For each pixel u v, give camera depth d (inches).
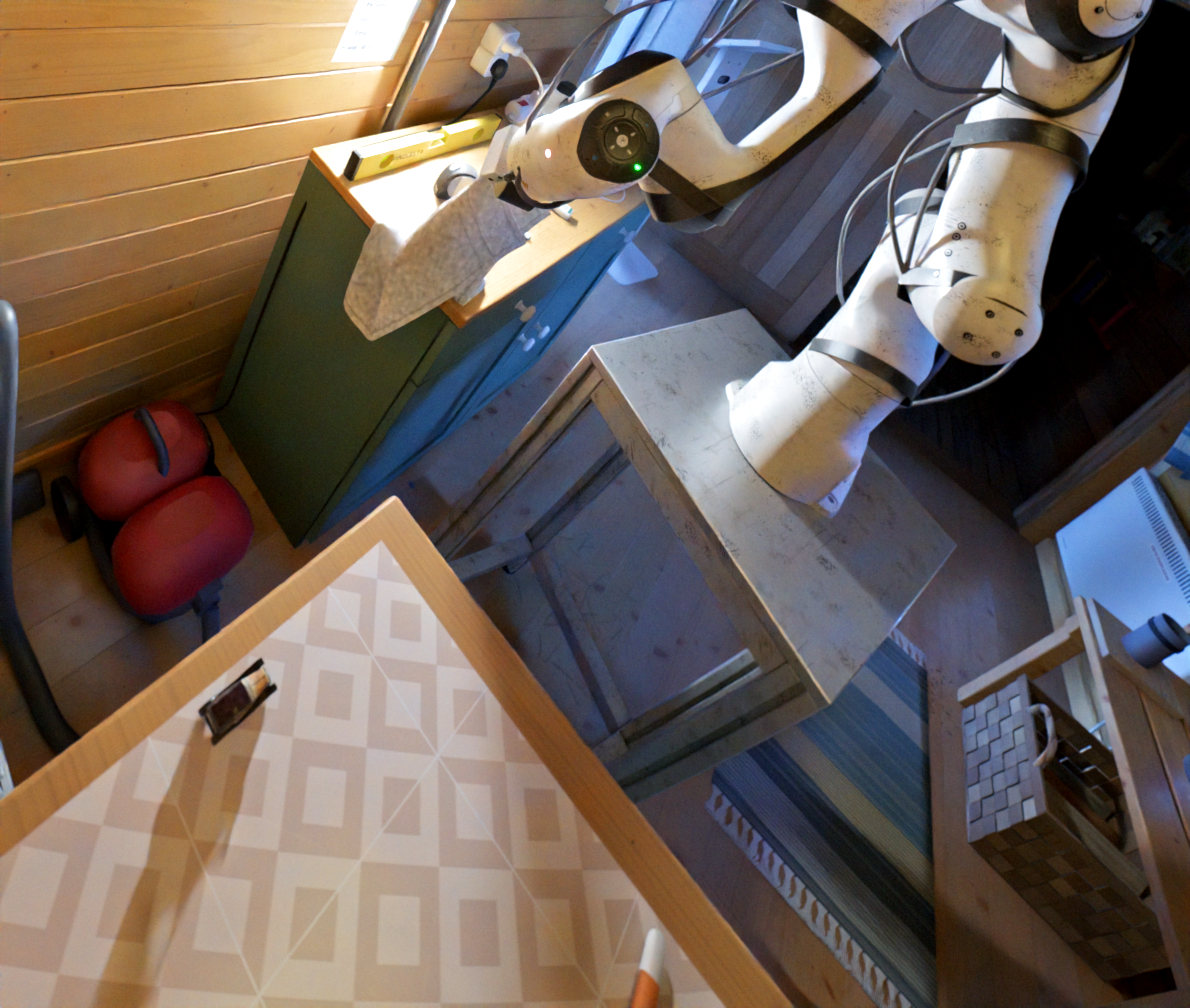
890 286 24.18
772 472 24.54
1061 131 18.71
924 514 25.61
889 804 37.53
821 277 87.42
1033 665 43.32
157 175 33.75
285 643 14.71
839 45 19.57
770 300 92.09
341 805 11.97
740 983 10.92
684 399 27.74
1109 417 73.20
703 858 32.19
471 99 55.95
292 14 34.82
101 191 31.36
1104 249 101.40
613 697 36.20
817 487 23.84
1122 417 70.81
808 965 28.32
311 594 16.20
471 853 11.88
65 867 9.46
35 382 35.13
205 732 12.33
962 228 20.36
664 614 47.35
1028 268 18.69
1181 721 34.87
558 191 21.44
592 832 12.91
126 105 29.79
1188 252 76.27
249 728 12.72
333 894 10.53
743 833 33.86
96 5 25.88
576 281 52.02
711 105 91.08
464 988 9.78
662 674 42.61
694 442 25.42
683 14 105.84
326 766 12.57
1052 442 80.36
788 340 92.75
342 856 11.15
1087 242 108.65
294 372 41.75
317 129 42.19
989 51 74.11
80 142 28.85
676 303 92.33
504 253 33.16
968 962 29.84
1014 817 35.04
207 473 43.17
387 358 35.47
